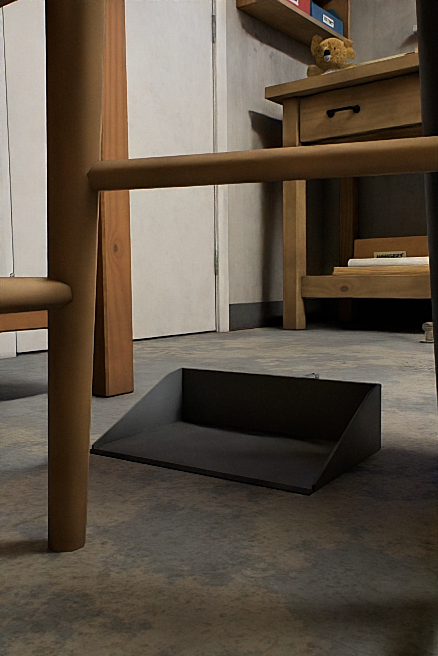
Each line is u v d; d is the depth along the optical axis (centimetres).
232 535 49.3
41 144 171.1
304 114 231.6
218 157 38.3
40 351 174.1
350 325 260.3
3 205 161.0
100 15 38.9
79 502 46.3
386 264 229.5
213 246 230.3
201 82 221.6
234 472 64.7
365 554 45.8
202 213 224.7
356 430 67.1
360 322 276.8
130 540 48.6
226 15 230.7
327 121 226.3
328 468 61.5
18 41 164.6
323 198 290.5
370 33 272.2
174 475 64.5
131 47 195.3
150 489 60.3
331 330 237.0
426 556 45.4
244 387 82.6
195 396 87.0
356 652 34.0
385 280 219.1
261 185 252.2
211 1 224.2
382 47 269.5
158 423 84.0
